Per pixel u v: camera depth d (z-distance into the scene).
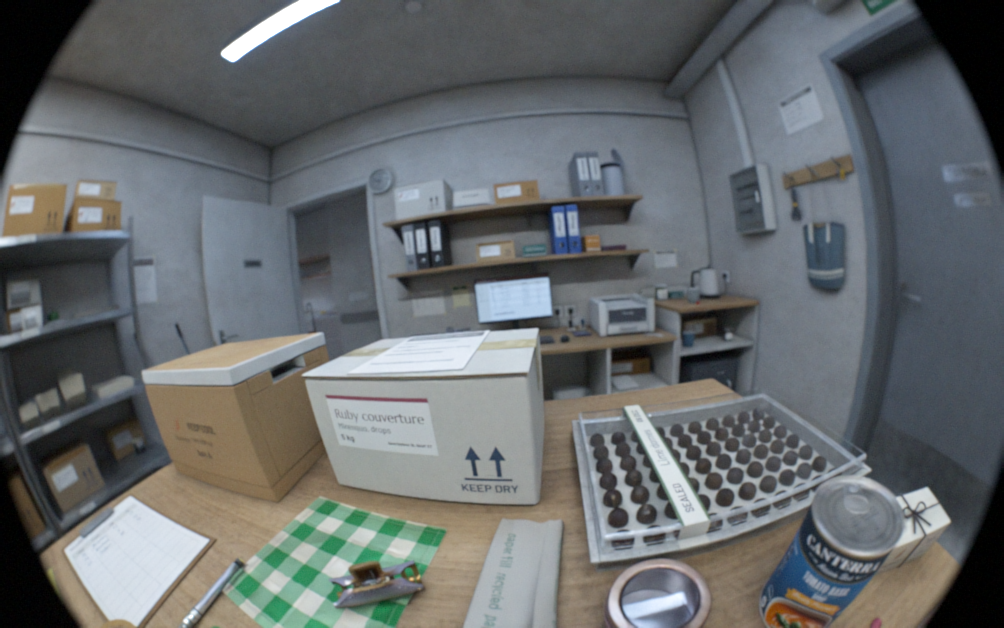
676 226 2.073
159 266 1.133
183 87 0.823
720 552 0.191
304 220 4.637
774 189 1.217
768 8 0.597
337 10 0.905
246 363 0.314
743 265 1.674
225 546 0.205
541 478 0.377
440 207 1.904
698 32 1.146
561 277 2.207
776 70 0.826
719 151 1.648
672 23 1.131
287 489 0.340
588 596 0.189
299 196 2.227
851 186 0.661
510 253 1.960
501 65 1.757
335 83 1.577
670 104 1.891
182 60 0.622
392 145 2.114
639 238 2.115
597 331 1.873
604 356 1.714
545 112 1.975
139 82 0.490
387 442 0.337
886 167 0.478
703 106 1.642
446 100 2.025
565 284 2.213
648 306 1.721
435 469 0.333
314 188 2.208
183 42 0.510
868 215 0.600
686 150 1.954
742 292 1.723
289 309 2.300
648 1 0.984
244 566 0.187
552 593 0.187
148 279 1.045
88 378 0.544
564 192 2.100
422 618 0.176
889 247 0.563
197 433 0.297
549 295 2.082
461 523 0.304
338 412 0.342
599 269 2.177
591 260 2.170
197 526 0.216
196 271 1.473
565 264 2.189
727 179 1.653
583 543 0.254
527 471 0.314
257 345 0.443
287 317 2.269
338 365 0.380
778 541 0.168
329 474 0.398
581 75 1.905
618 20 1.209
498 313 2.101
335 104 1.845
